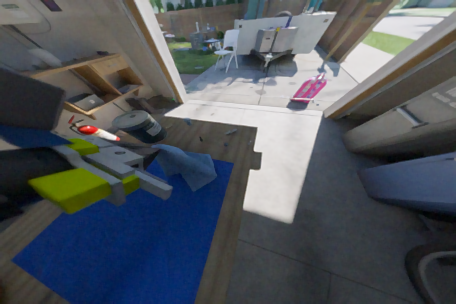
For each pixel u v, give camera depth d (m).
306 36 2.210
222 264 0.185
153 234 0.216
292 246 0.663
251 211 0.793
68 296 0.171
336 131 1.257
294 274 0.592
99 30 1.048
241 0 7.715
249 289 0.568
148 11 0.956
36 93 0.060
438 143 0.688
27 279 0.186
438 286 0.541
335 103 1.339
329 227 0.710
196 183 0.275
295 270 0.601
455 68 0.775
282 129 1.330
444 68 0.788
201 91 2.167
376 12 2.217
